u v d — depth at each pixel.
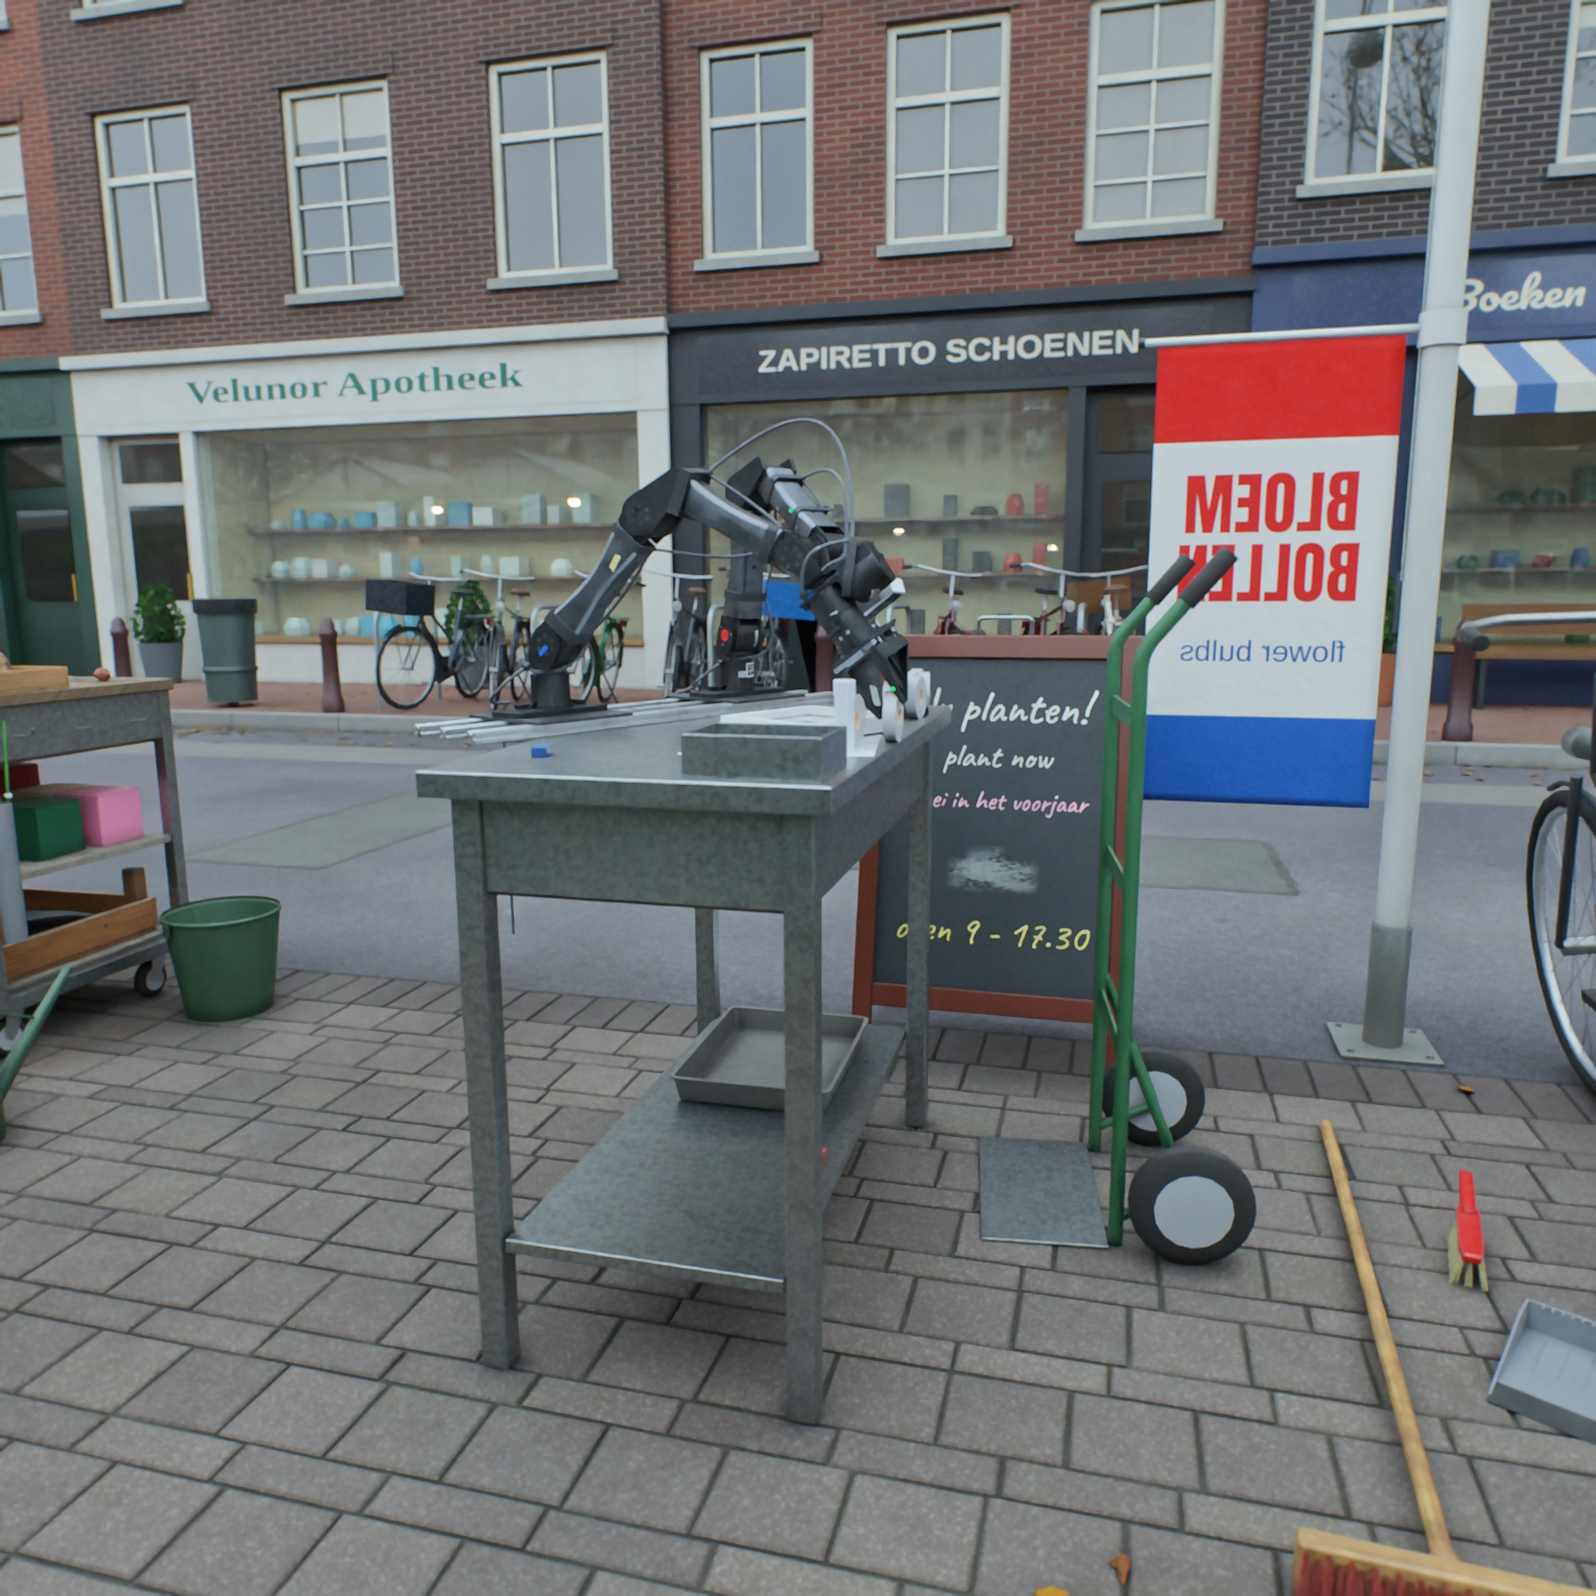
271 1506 1.422
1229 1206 1.878
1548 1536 1.369
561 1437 1.534
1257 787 2.807
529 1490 1.445
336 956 3.564
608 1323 1.773
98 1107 2.525
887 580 1.726
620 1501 1.428
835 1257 1.948
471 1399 1.616
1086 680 2.583
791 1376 1.549
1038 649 2.605
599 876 1.509
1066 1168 2.230
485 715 1.919
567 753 1.661
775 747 1.395
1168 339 2.687
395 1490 1.446
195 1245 1.994
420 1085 2.634
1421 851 4.916
